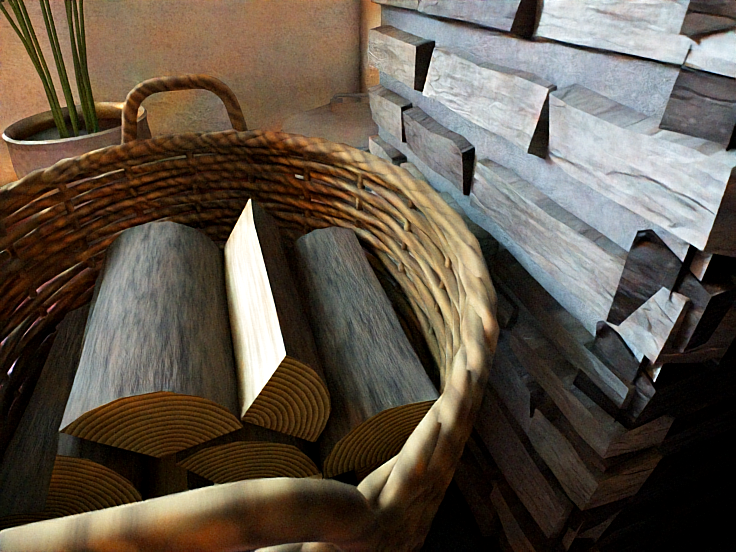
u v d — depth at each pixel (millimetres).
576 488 339
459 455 266
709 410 342
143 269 420
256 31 1350
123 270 427
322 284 470
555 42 313
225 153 596
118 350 329
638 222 271
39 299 482
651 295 261
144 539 106
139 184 571
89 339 362
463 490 547
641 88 253
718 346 262
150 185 585
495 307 304
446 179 510
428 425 217
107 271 450
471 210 467
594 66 283
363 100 1512
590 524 362
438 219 403
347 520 132
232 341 412
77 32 893
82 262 544
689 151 216
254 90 1435
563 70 310
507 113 359
